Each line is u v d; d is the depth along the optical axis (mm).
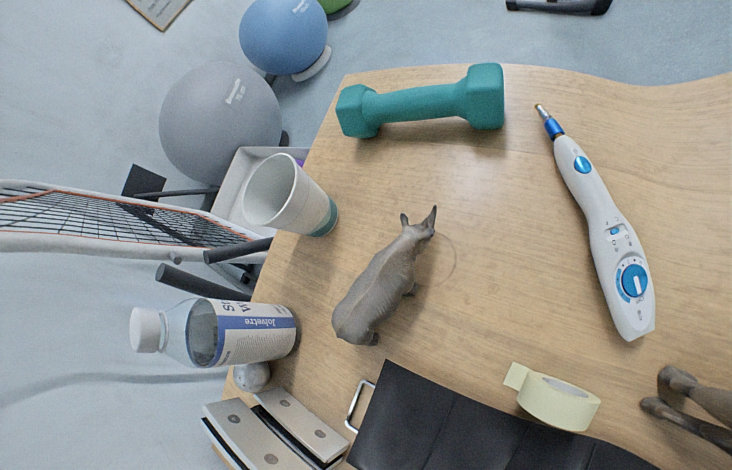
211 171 1209
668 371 106
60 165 852
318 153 327
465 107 201
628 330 119
